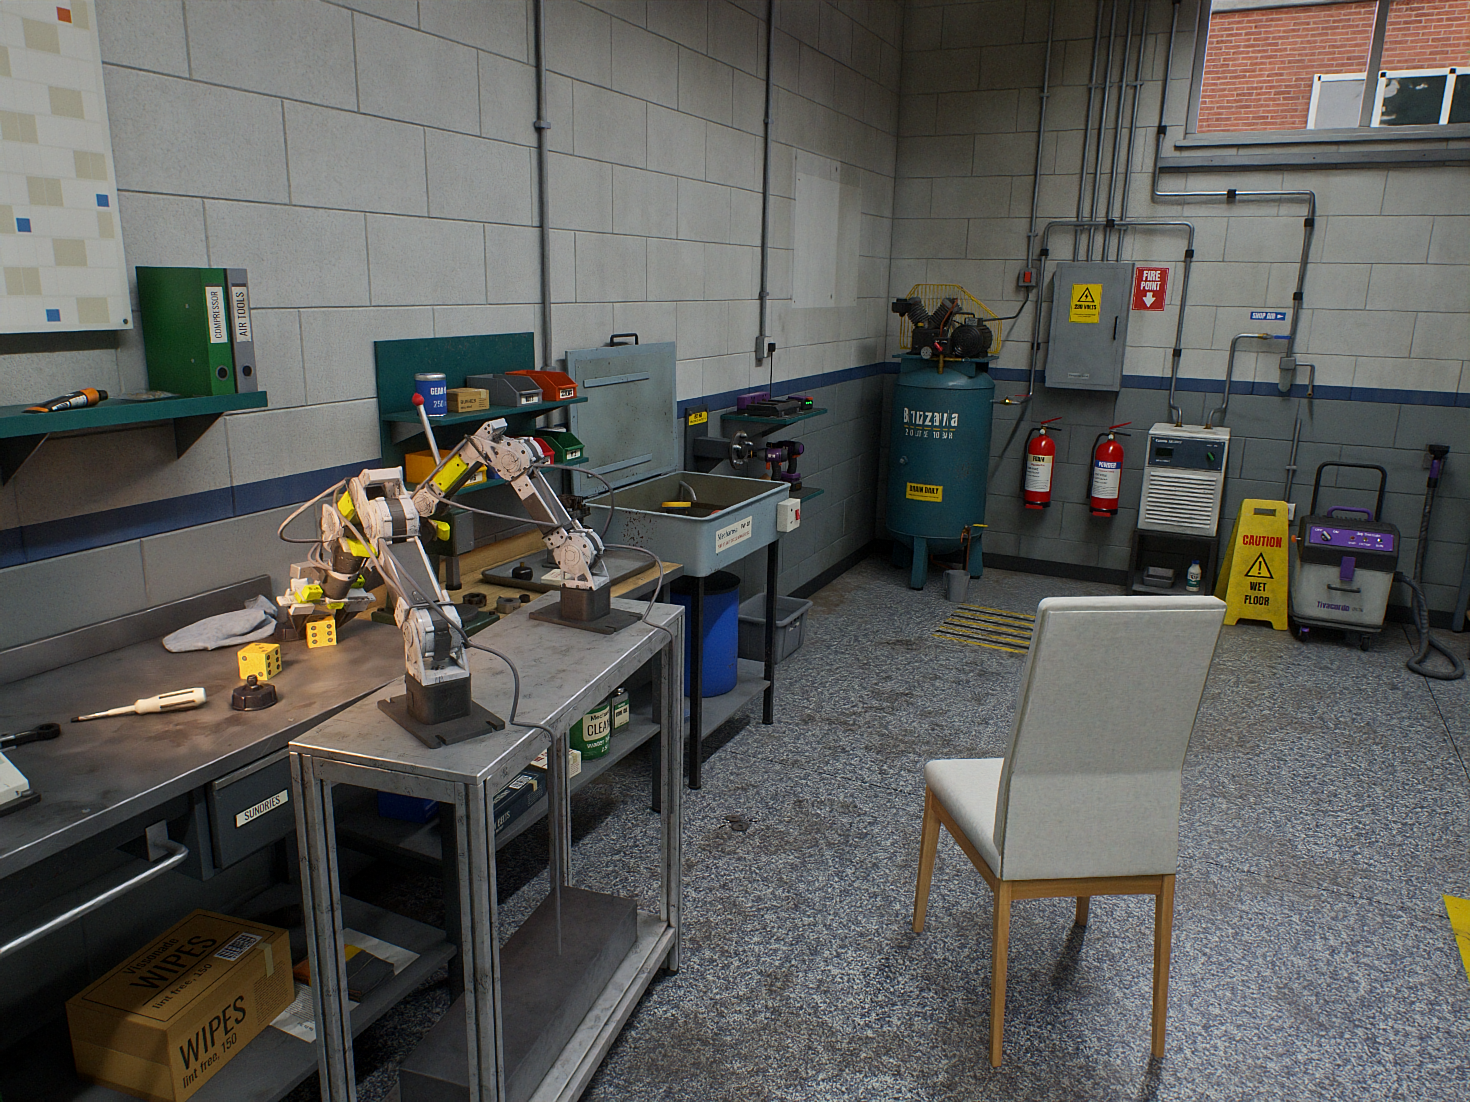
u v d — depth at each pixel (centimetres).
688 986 247.9
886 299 610.8
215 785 159.7
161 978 188.9
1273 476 544.0
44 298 181.9
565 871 253.9
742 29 408.5
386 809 261.6
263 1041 196.5
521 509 319.6
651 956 236.5
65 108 181.0
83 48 182.4
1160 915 224.6
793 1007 241.5
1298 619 496.8
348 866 272.2
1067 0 538.3
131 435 203.7
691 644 331.9
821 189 500.8
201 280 191.5
